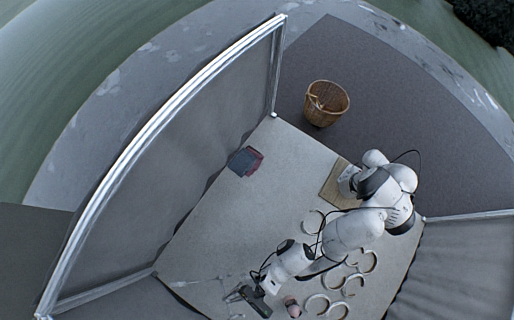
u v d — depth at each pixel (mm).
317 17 2899
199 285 810
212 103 588
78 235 261
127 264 595
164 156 514
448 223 706
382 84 2281
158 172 517
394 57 2586
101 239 385
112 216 411
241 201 972
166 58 2411
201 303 773
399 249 855
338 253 417
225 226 926
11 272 219
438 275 563
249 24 2711
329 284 811
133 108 2082
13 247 276
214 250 881
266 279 461
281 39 588
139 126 363
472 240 477
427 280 619
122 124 1999
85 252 332
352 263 847
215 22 2760
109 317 365
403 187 397
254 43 467
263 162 1047
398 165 453
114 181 309
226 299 526
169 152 534
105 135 1949
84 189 1692
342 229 402
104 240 398
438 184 1741
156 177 516
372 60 2478
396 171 429
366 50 2573
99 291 405
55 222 573
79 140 1931
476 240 454
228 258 868
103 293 424
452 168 1820
